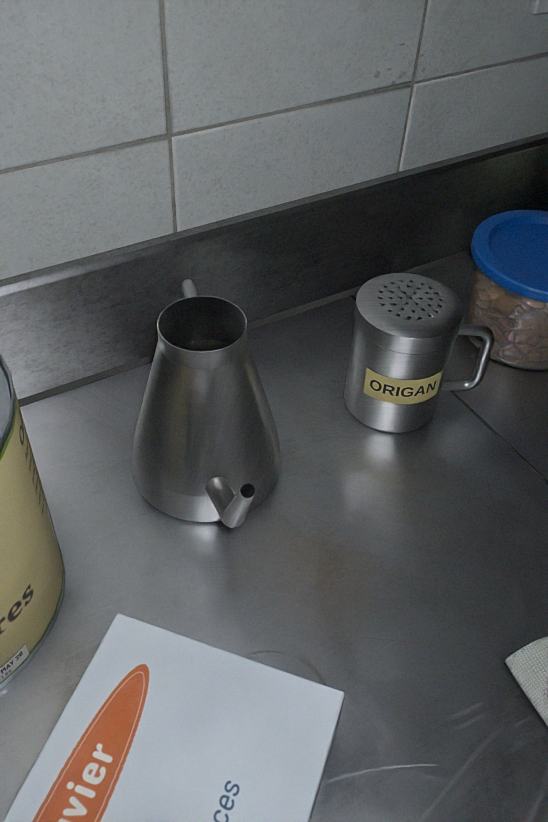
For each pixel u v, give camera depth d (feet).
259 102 1.681
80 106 1.481
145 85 1.522
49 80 1.419
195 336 1.572
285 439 1.773
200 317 1.518
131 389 1.872
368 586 1.502
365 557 1.550
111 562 1.519
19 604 1.260
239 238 1.844
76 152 1.538
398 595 1.490
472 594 1.498
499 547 1.579
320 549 1.559
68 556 1.525
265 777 1.049
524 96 2.104
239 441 1.500
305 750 1.078
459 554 1.563
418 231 2.170
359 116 1.850
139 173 1.641
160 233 1.772
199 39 1.517
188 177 1.712
